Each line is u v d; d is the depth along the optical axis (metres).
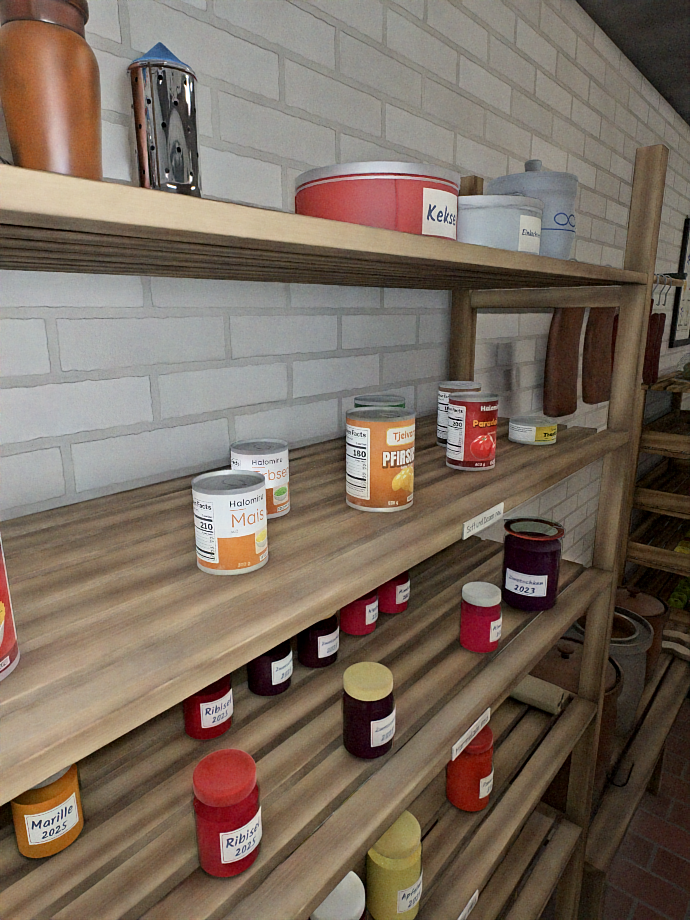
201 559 0.542
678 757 2.275
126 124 0.725
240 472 0.578
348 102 1.012
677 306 3.019
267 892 0.553
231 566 0.532
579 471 2.281
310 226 0.413
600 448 1.025
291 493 0.774
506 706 1.297
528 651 0.942
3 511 0.684
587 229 1.953
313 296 1.019
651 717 2.056
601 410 2.375
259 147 0.883
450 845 0.960
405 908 0.821
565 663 1.647
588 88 1.781
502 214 0.780
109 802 0.655
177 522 0.669
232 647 0.420
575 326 1.505
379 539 0.617
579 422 2.192
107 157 0.713
